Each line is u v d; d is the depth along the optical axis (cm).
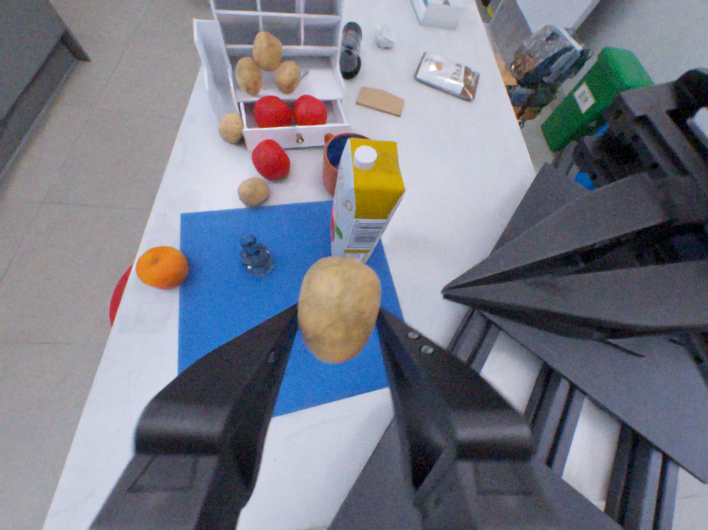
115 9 162.6
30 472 78.4
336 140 41.6
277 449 30.5
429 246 44.6
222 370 7.2
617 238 8.9
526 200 45.9
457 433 6.0
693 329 8.1
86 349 92.4
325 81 48.5
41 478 78.3
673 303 7.5
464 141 56.3
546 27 122.6
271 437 30.9
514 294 9.7
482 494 5.5
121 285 60.9
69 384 87.9
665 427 34.0
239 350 8.2
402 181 24.1
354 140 25.1
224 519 6.3
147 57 151.1
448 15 70.3
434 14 69.7
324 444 31.4
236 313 35.5
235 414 6.3
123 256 106.5
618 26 153.1
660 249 10.8
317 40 48.4
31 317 93.5
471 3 81.6
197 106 48.5
